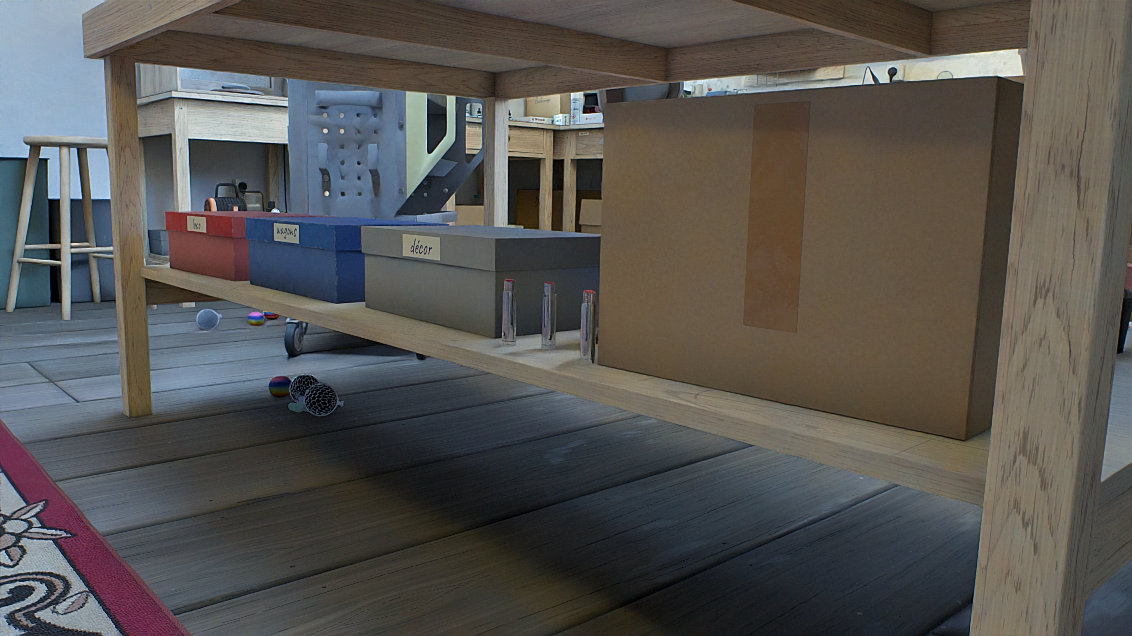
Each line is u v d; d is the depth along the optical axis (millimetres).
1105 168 412
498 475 1411
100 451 1485
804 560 1103
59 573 997
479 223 4195
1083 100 416
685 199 725
